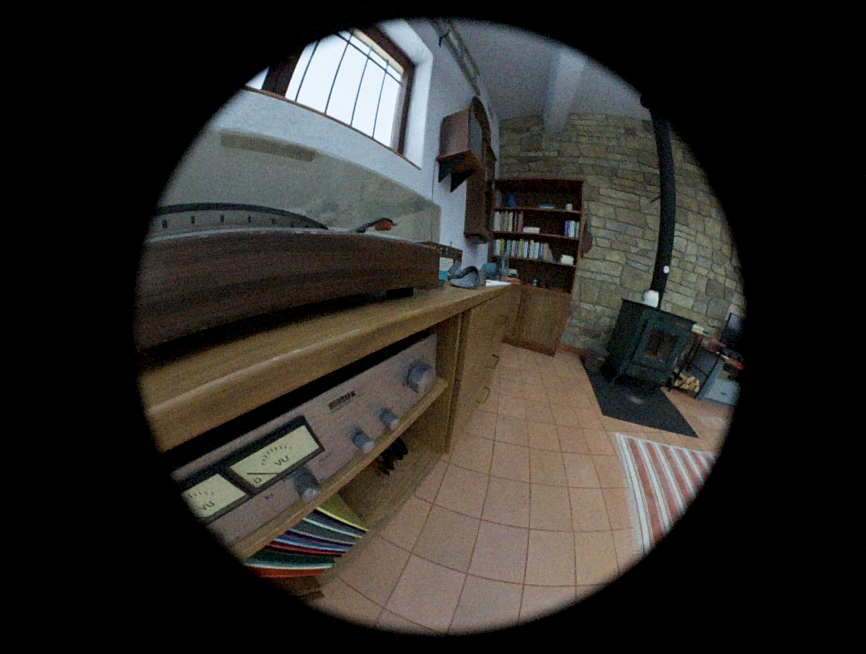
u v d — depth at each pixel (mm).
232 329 81
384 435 215
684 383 631
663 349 773
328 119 226
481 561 229
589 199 1106
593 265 1317
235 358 51
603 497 321
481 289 369
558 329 1474
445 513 400
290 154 210
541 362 1484
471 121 500
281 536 66
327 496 118
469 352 348
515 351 1705
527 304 1600
